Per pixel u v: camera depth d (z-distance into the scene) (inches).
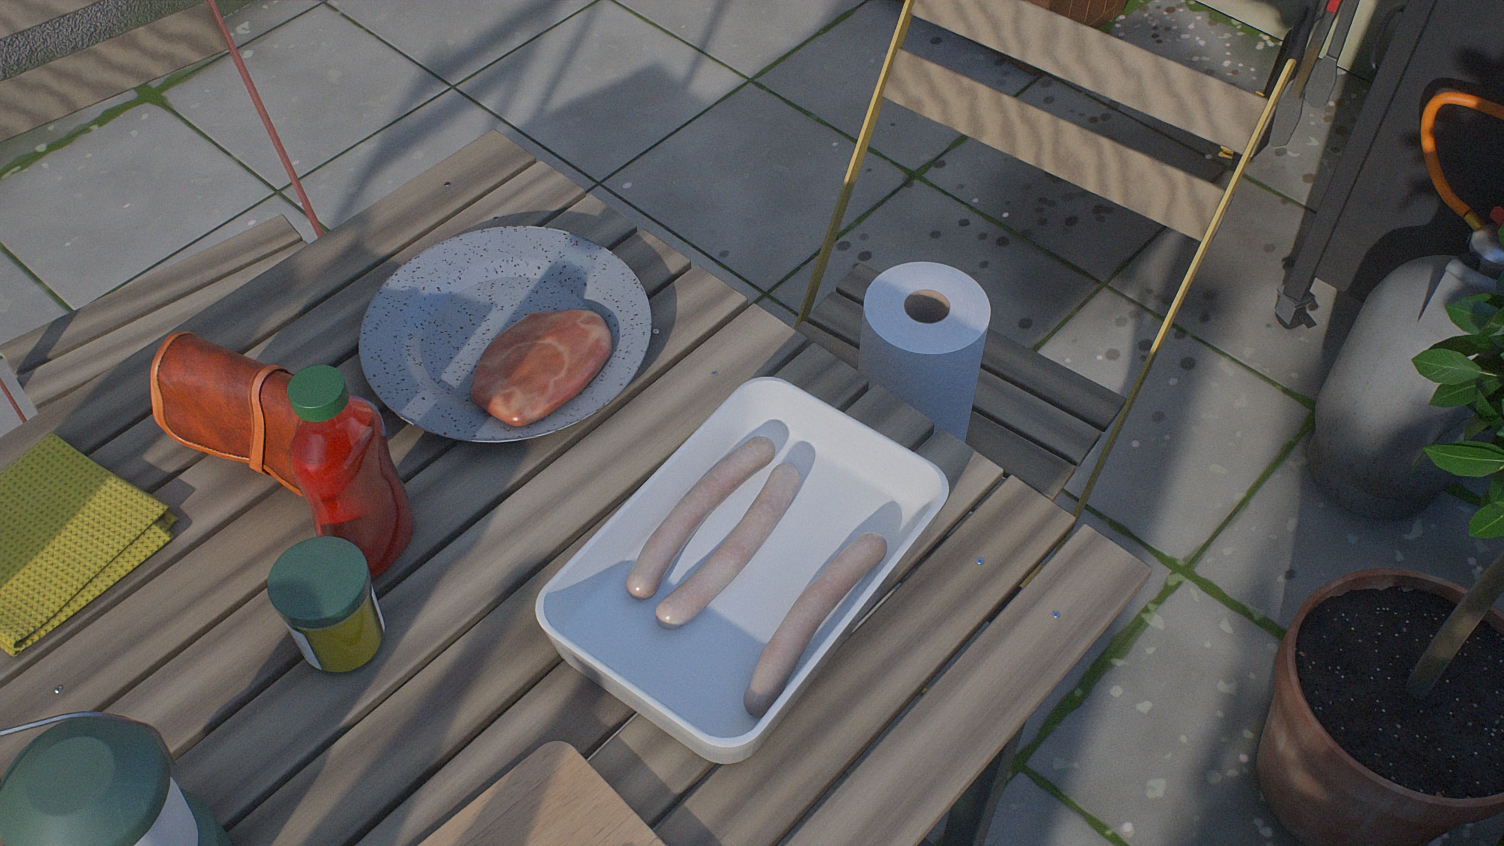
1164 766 71.46
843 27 110.19
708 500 44.57
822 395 48.79
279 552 44.63
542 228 52.71
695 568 43.98
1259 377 87.78
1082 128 58.64
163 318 66.23
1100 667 74.97
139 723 31.90
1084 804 70.16
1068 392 63.62
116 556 43.99
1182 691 74.11
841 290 67.67
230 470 46.66
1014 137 60.20
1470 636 64.99
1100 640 76.01
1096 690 74.13
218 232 95.47
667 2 112.15
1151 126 102.85
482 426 46.91
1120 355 88.87
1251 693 74.06
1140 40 109.32
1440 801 59.04
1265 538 80.21
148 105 103.84
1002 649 42.54
